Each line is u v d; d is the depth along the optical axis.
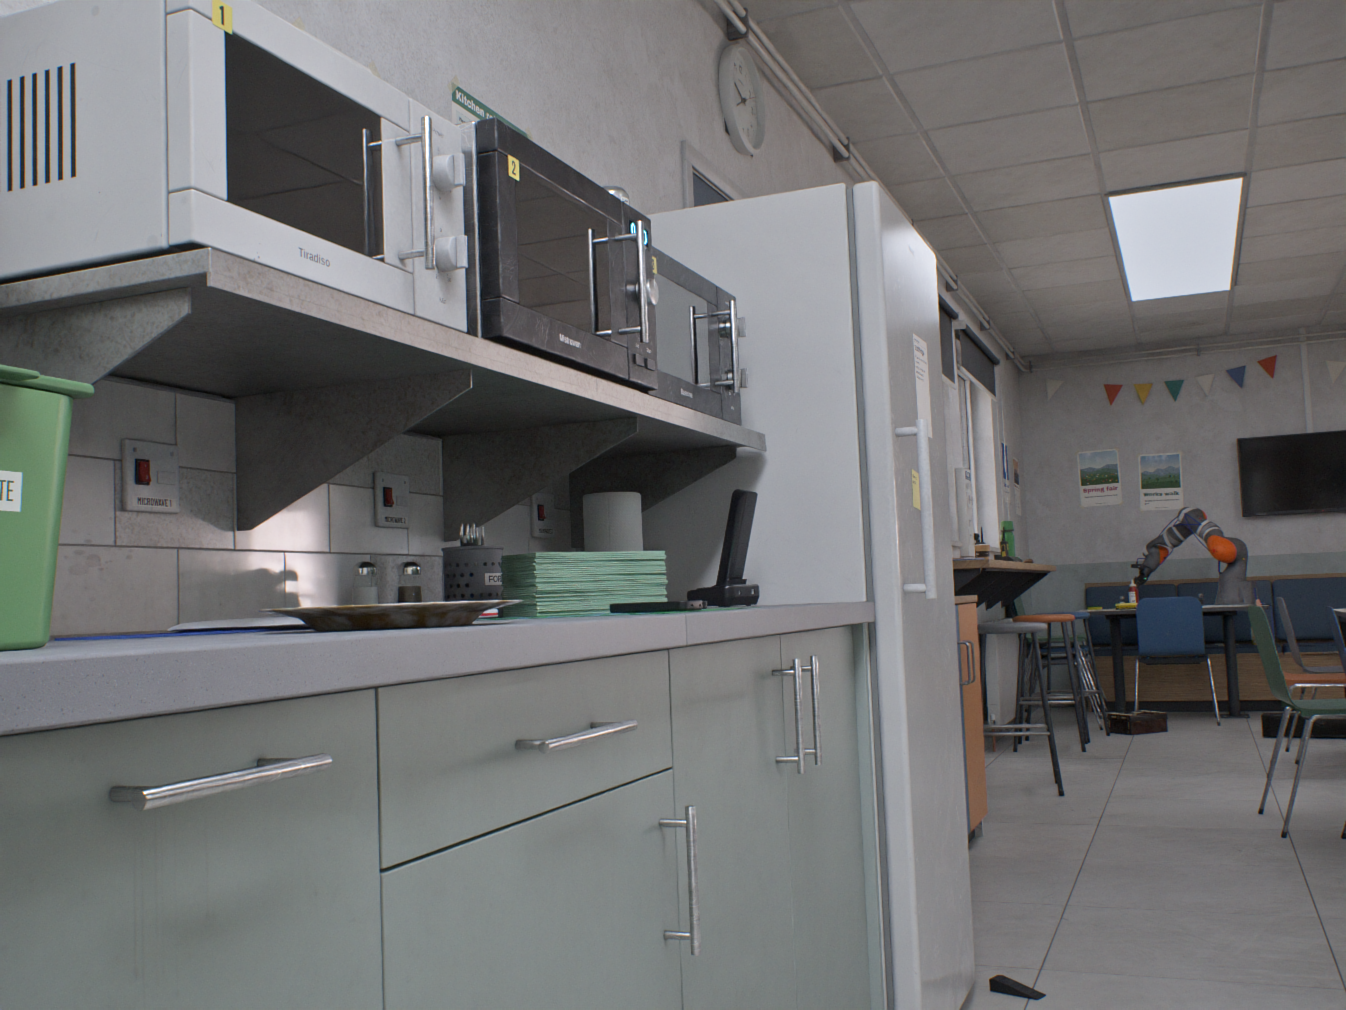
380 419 1.616
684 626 1.499
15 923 0.686
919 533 2.618
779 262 2.529
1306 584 9.097
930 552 2.423
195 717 0.819
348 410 1.635
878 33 4.093
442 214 1.506
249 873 0.855
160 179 1.138
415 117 1.465
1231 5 3.990
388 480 2.006
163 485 1.565
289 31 1.262
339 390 1.642
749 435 2.398
